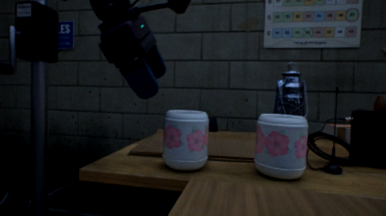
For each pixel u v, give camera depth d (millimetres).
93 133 1830
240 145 658
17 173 1979
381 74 1436
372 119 491
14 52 519
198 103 1663
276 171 388
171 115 424
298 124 381
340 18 1459
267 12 1540
